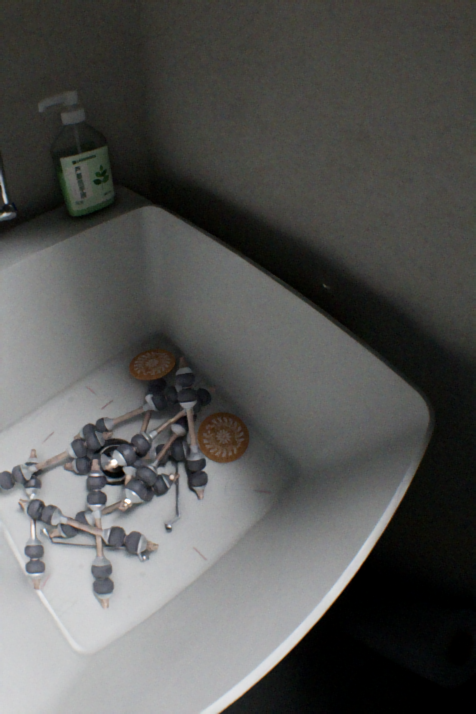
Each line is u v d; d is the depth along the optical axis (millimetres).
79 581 338
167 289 535
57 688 174
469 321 216
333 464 354
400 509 429
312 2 158
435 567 393
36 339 432
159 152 473
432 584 419
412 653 290
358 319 341
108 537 347
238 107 302
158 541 388
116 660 212
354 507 207
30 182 391
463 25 89
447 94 134
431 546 385
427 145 173
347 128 222
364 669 460
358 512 194
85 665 231
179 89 349
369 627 453
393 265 265
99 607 314
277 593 175
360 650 508
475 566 293
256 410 493
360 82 183
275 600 167
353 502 217
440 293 232
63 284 410
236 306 397
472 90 116
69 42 275
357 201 261
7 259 344
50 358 477
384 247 264
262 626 144
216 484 449
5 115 296
